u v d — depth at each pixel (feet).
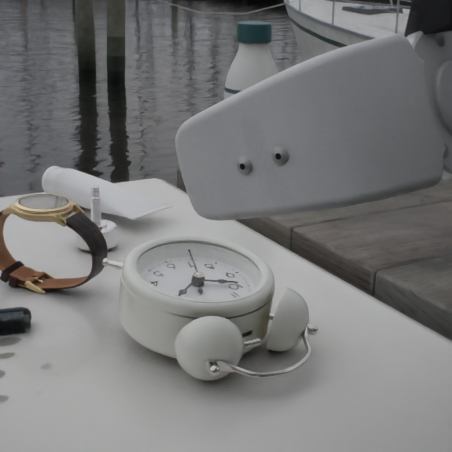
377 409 1.395
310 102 0.889
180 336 1.440
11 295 1.816
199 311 1.463
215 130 0.956
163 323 1.484
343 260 2.107
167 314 1.474
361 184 0.898
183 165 1.002
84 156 25.514
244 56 2.667
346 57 0.902
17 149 26.206
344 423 1.352
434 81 1.062
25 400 1.401
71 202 1.804
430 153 0.986
